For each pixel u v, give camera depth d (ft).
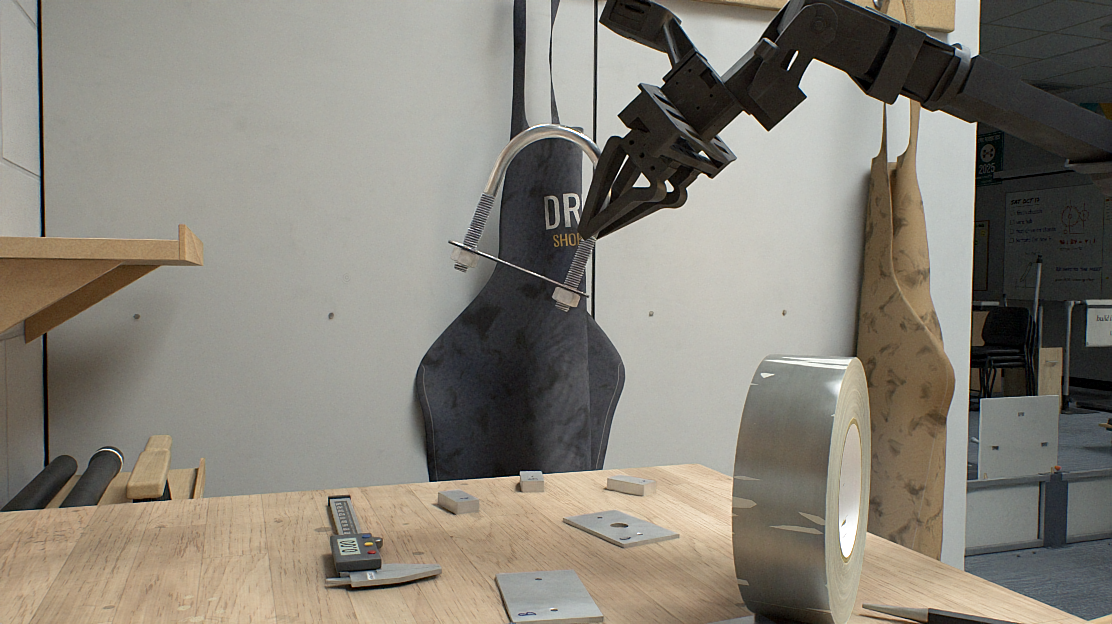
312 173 4.419
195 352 4.273
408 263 4.598
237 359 4.338
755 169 5.262
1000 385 29.155
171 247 2.605
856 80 1.993
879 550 2.049
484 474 4.697
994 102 1.922
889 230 5.202
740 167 5.228
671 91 2.052
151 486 2.887
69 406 4.102
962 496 5.896
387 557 1.970
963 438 5.877
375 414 4.574
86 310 4.108
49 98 4.021
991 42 22.170
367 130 4.499
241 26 4.279
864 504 1.764
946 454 5.835
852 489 1.724
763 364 1.600
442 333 4.641
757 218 5.281
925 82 1.952
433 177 4.622
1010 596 1.756
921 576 1.871
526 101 4.773
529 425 4.461
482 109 4.694
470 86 4.667
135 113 4.141
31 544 2.045
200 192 4.250
